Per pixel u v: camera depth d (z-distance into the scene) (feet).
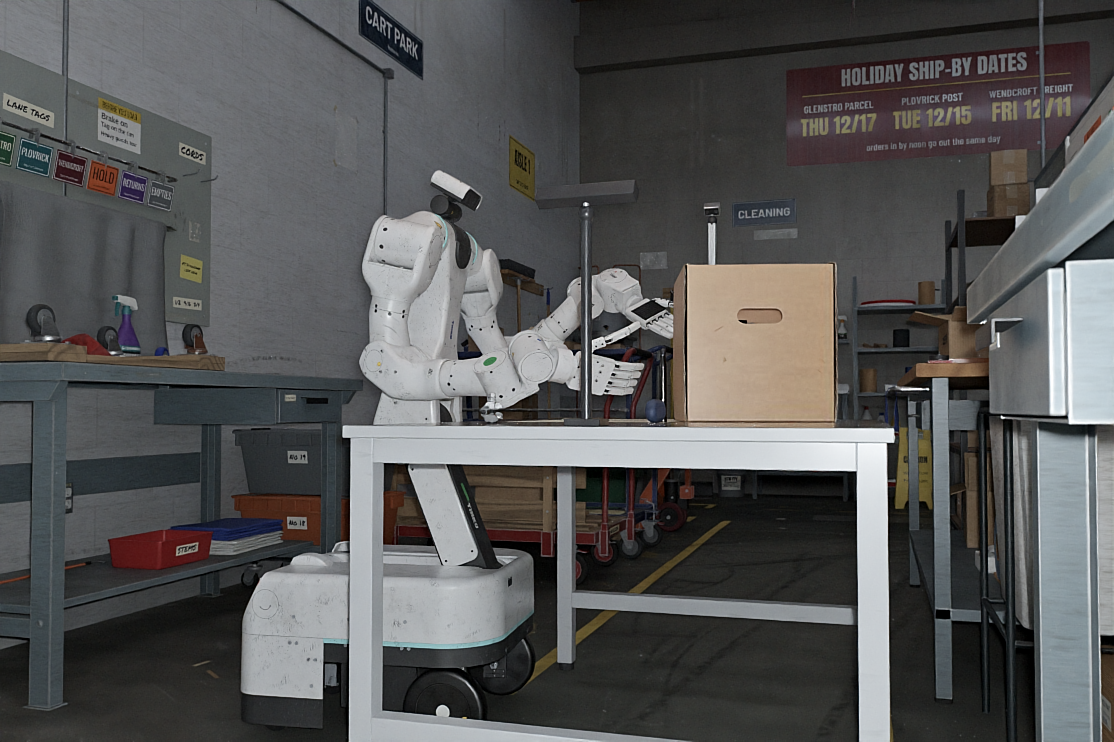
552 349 6.711
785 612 8.658
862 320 27.753
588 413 5.249
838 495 27.809
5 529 10.117
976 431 15.742
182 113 12.793
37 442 8.137
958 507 17.538
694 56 28.911
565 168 28.984
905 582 13.911
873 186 27.770
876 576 4.724
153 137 12.193
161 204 12.125
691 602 8.905
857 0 28.050
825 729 7.527
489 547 7.822
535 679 8.921
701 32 28.742
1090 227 1.983
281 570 7.336
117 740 7.279
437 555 8.174
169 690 8.573
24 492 10.252
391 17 18.436
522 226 25.331
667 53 29.029
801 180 28.371
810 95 28.359
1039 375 2.593
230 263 13.725
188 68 12.914
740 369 6.829
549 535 13.466
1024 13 26.149
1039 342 2.588
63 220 10.575
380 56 18.019
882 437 4.703
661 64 29.582
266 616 7.194
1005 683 8.789
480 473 13.902
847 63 28.082
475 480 13.919
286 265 15.045
